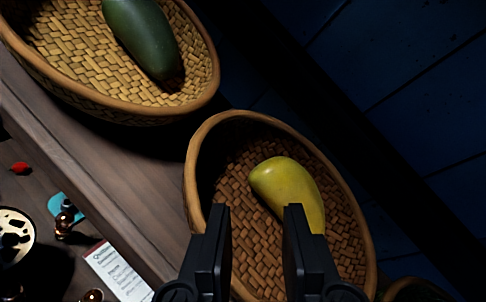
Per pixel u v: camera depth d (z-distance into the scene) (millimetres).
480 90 370
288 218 102
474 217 456
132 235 218
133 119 233
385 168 447
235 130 304
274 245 294
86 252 493
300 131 553
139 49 284
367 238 296
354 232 311
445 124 412
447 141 422
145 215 243
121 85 288
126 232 217
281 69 458
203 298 78
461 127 403
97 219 226
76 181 215
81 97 211
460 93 383
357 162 469
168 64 289
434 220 447
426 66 389
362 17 400
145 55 285
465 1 335
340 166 544
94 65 282
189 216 217
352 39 422
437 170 451
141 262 220
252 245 280
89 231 518
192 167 220
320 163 328
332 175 324
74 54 276
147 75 313
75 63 272
